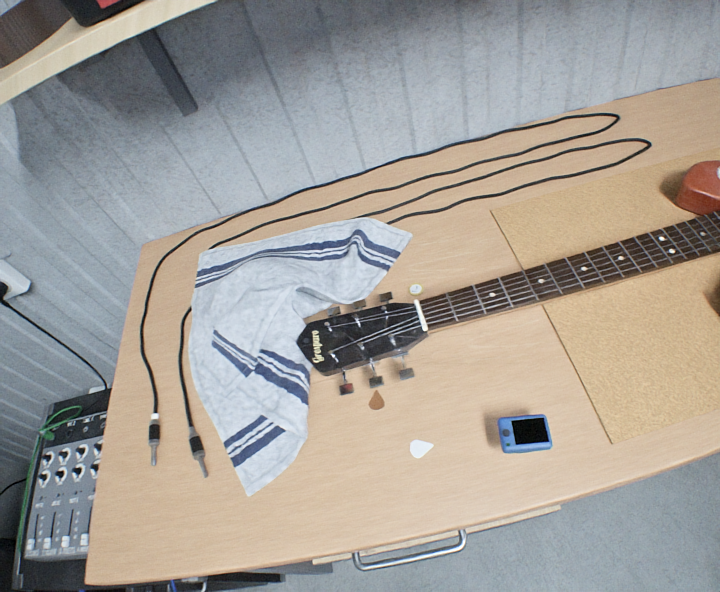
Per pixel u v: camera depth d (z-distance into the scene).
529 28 0.605
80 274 0.869
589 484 0.400
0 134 0.600
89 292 0.917
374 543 0.423
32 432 1.448
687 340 0.449
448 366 0.516
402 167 0.762
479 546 1.128
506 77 0.674
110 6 0.334
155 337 0.676
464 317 0.485
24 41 0.384
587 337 0.486
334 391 0.537
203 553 0.458
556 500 0.401
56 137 0.623
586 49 0.641
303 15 0.557
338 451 0.490
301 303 0.570
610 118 0.701
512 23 0.602
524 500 0.409
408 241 0.648
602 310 0.500
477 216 0.646
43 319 0.963
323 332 0.532
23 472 1.670
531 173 0.671
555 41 0.631
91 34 0.335
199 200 0.780
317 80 0.637
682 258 0.452
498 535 1.131
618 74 0.686
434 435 0.472
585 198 0.607
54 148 0.637
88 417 0.967
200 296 0.684
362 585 1.144
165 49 0.557
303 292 0.605
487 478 0.431
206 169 0.724
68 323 0.999
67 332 1.022
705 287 0.477
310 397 0.541
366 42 0.601
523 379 0.482
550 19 0.601
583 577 1.011
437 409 0.489
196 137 0.675
